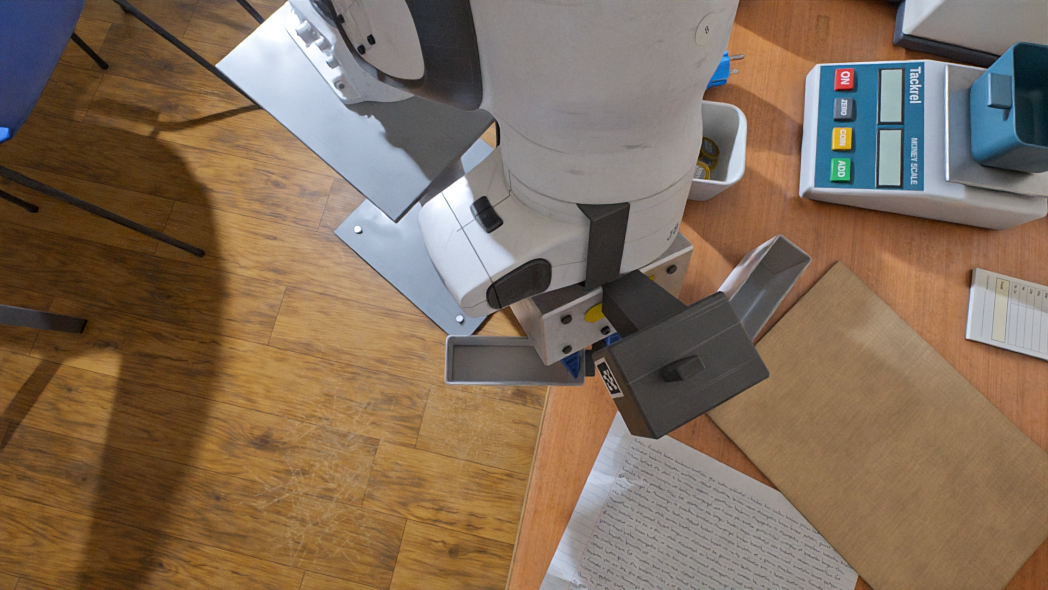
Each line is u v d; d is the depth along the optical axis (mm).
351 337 1238
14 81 800
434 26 158
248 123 1355
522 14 136
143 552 1134
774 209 488
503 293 205
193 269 1271
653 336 216
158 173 1323
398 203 597
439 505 1160
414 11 155
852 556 420
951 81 450
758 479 436
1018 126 438
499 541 1145
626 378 210
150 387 1209
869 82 477
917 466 435
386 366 1225
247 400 1205
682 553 423
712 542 425
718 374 215
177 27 1415
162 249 1281
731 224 484
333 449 1184
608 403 449
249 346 1232
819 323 461
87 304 1250
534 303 245
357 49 200
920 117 456
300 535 1144
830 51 525
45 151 1334
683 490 433
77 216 1297
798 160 499
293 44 641
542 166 181
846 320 461
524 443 1190
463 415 1202
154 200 1308
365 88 603
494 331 1244
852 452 437
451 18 155
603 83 143
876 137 462
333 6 204
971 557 421
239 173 1325
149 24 1074
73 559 1130
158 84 1377
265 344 1233
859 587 419
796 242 481
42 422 1191
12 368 1216
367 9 175
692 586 418
